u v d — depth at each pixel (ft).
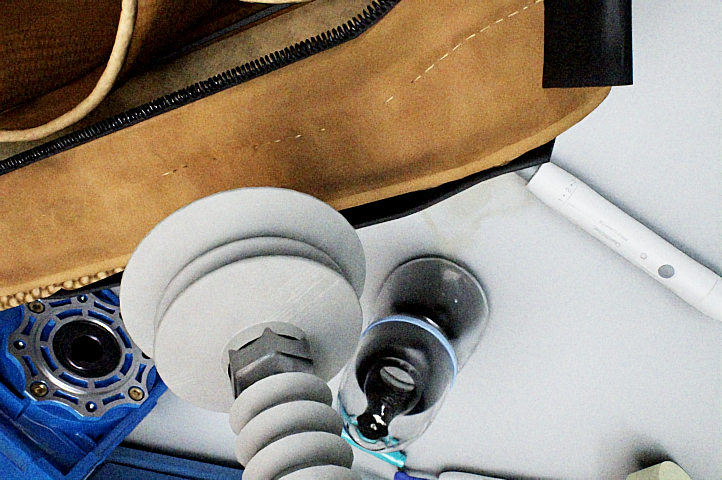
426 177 0.574
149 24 0.804
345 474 0.313
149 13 0.787
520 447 1.339
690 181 1.033
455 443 1.391
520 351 1.252
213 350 0.384
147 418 1.692
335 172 0.561
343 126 0.537
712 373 1.143
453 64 0.507
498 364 1.280
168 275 0.399
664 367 1.168
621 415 1.234
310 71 0.551
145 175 0.655
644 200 1.067
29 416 1.307
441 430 1.390
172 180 0.648
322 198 0.613
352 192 0.603
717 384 1.148
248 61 1.175
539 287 1.188
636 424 1.231
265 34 1.145
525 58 0.521
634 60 0.992
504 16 0.511
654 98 1.004
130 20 0.759
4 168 0.719
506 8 0.509
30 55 0.988
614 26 0.473
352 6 1.072
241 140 0.590
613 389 1.218
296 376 0.351
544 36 0.524
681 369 1.159
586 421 1.264
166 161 0.636
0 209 0.732
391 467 1.478
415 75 0.508
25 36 0.966
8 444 1.230
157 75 1.246
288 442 0.319
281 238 0.391
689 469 1.231
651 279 1.114
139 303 0.410
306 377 0.353
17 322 1.379
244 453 0.341
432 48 0.502
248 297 0.373
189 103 0.613
